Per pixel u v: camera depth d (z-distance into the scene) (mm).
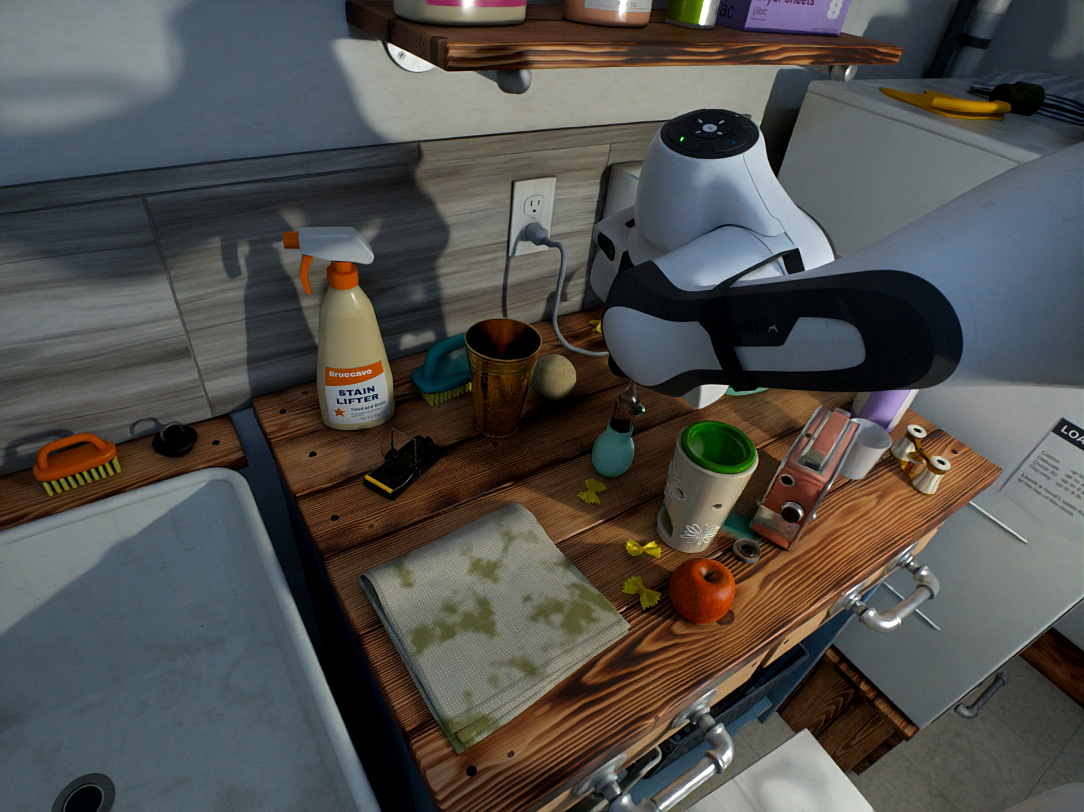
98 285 635
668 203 454
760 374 345
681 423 860
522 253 920
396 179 748
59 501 679
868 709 1216
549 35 540
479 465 761
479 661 558
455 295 907
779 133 1097
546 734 521
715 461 610
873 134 895
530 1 714
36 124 536
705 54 609
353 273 662
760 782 684
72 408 696
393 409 806
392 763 793
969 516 943
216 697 846
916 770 1380
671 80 896
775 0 698
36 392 663
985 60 1321
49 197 565
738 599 645
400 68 682
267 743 808
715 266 411
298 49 616
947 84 1086
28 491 685
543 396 850
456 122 757
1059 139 824
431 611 592
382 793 1172
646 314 402
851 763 1298
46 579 690
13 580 667
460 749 503
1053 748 1443
